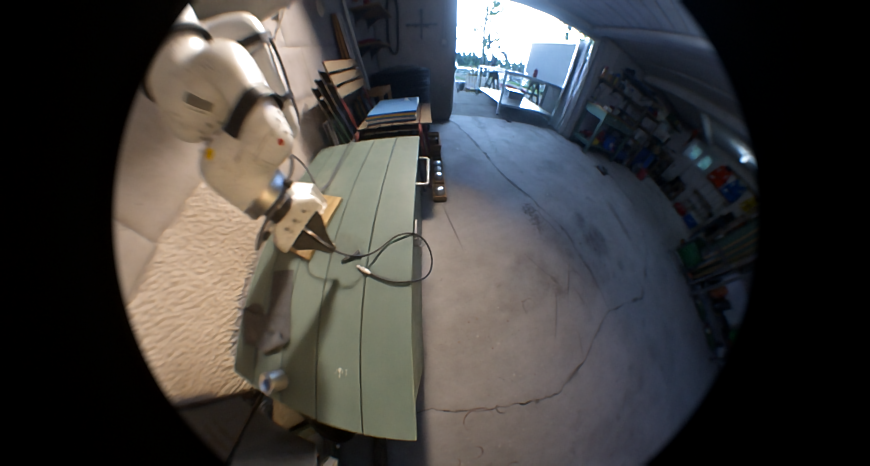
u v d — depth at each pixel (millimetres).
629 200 1241
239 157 75
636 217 1058
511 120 2251
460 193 1172
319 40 405
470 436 294
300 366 161
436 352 582
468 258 878
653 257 721
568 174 1415
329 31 436
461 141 1651
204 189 141
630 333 428
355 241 342
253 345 149
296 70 365
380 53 1207
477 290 768
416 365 317
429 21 939
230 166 70
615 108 1247
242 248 265
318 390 140
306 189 330
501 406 384
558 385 393
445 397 438
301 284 268
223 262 191
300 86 427
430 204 1107
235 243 241
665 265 628
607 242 890
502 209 1088
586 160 1707
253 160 88
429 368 532
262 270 268
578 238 931
